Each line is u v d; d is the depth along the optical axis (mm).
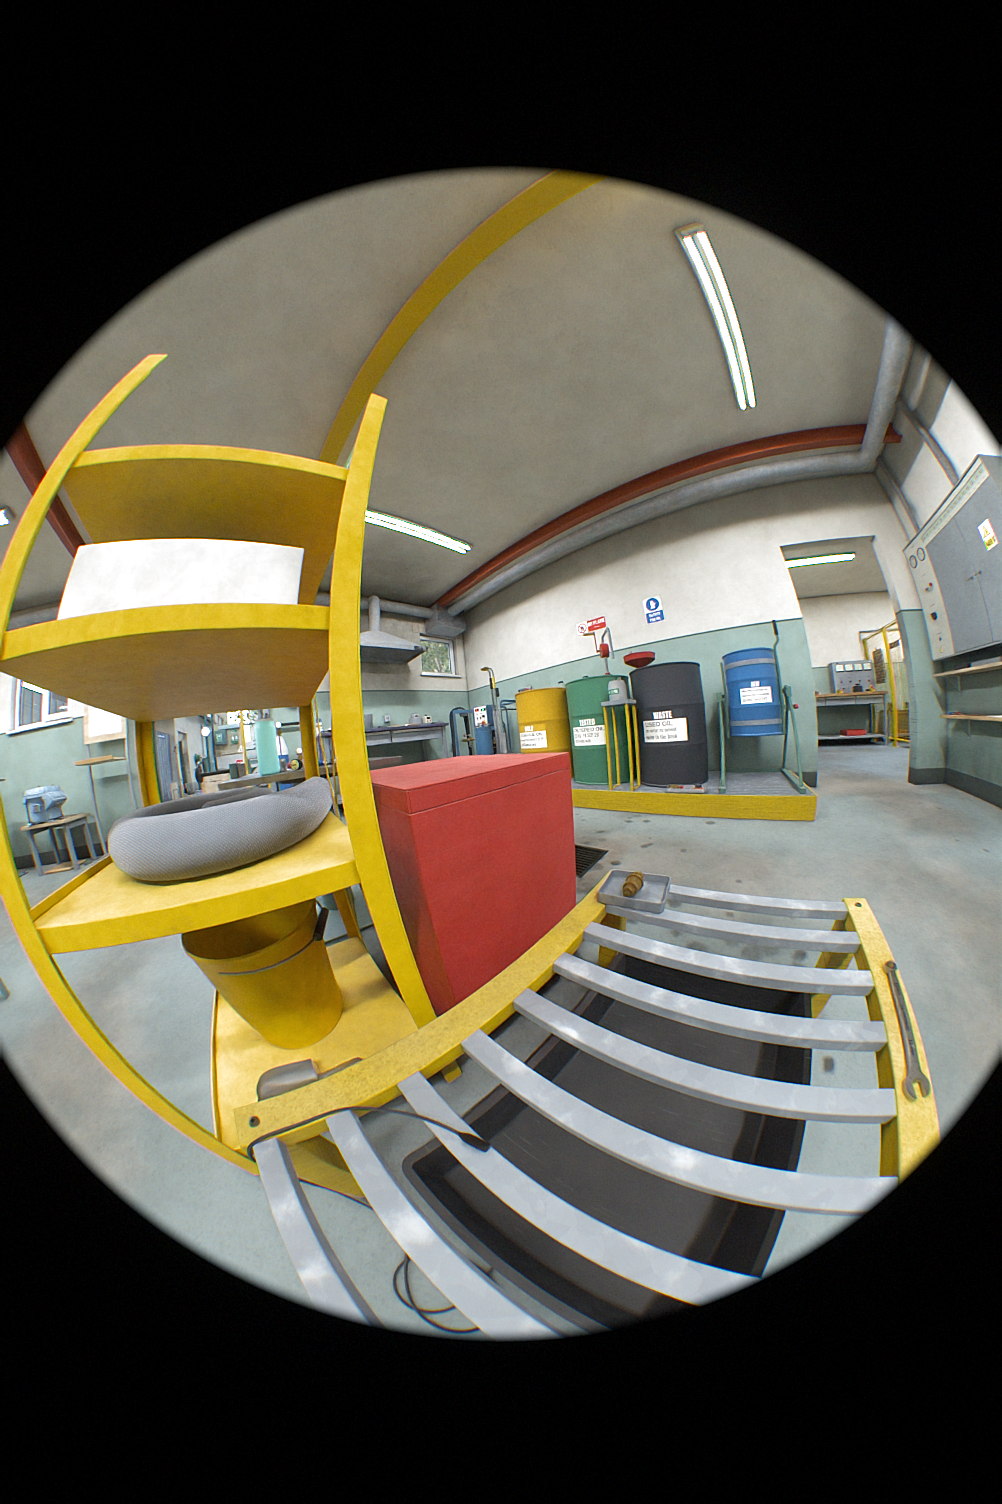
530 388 744
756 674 1284
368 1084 139
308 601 499
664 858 1085
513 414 943
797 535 1051
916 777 619
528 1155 143
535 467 1426
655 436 985
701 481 1184
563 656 2983
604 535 2293
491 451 1254
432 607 3528
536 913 525
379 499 1543
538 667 3252
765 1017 135
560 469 1440
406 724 3099
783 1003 235
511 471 1463
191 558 140
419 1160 106
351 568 249
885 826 545
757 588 1467
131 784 1117
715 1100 82
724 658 1506
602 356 469
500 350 484
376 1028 346
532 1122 205
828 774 1509
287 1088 163
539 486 1636
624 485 1540
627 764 2116
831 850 650
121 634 86
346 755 256
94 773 829
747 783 1470
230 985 205
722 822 1295
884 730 1911
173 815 167
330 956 540
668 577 2004
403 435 1002
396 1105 229
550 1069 291
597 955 623
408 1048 194
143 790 285
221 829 193
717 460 976
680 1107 165
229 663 235
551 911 564
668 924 365
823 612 2498
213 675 248
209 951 266
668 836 1299
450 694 4030
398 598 3293
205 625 151
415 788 349
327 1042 287
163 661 158
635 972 488
